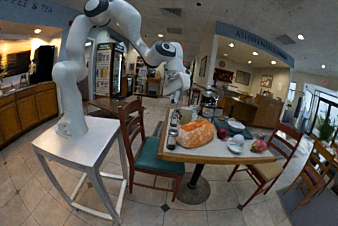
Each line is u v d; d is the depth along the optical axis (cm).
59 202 48.9
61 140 40.7
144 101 434.7
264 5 85.8
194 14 207.8
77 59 41.3
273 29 139.1
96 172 37.4
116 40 371.2
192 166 138.8
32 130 116.5
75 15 147.4
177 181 75.7
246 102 279.1
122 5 33.3
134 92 518.1
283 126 84.4
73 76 38.4
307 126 281.0
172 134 49.0
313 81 174.0
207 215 73.8
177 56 50.7
